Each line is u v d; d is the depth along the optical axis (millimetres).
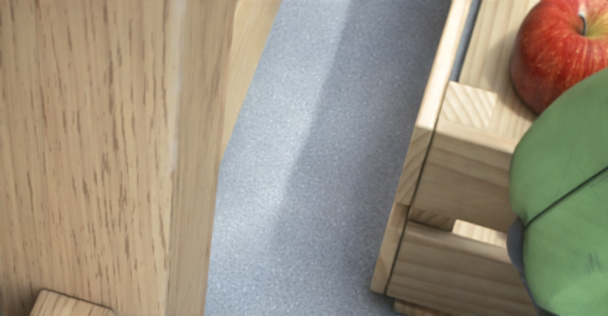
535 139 364
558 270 348
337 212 802
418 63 855
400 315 773
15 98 487
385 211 804
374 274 750
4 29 459
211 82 516
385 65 853
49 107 486
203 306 688
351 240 794
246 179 809
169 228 526
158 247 536
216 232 792
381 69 851
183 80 460
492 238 790
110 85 467
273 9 793
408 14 872
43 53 463
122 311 582
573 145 353
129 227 531
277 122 829
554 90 802
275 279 780
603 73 357
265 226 795
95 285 572
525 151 367
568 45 788
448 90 658
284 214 800
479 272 721
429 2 878
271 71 846
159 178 500
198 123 514
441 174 668
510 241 368
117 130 485
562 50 789
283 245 790
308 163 817
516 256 366
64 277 574
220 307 770
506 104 834
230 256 785
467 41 865
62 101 481
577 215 347
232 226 794
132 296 570
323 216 800
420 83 848
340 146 824
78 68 464
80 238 547
